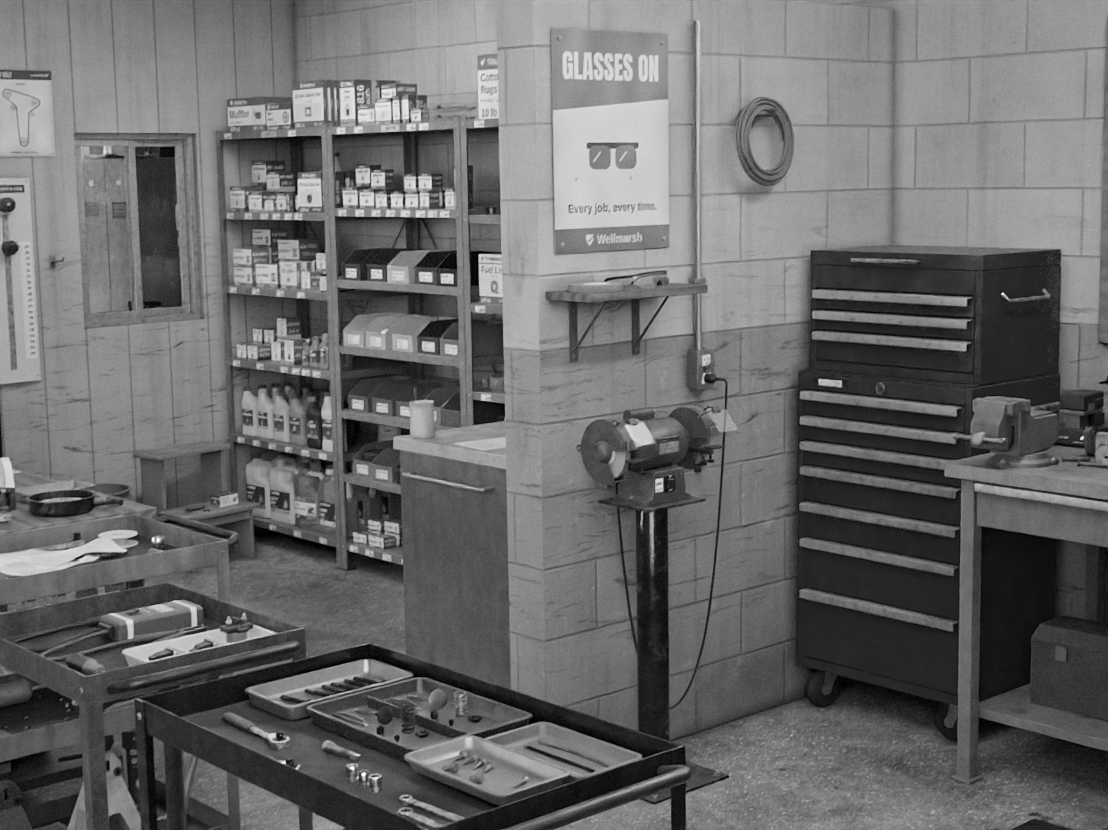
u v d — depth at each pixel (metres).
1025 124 5.214
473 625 5.072
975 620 4.705
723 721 5.289
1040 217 5.209
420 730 2.775
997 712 4.735
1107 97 4.981
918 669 5.091
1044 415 4.614
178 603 3.469
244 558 7.693
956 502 4.926
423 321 7.145
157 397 7.788
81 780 4.893
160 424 7.811
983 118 5.322
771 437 5.316
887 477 5.105
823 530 5.310
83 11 7.379
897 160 5.582
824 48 5.312
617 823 4.504
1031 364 5.049
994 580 5.014
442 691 2.905
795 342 5.350
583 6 4.633
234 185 7.952
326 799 2.430
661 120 4.862
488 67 6.428
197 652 3.093
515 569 4.817
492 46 7.032
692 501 4.694
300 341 7.650
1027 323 5.016
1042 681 4.771
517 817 2.347
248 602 6.900
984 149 5.331
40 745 3.741
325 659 3.082
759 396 5.260
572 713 2.737
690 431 4.779
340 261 8.008
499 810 2.324
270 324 8.152
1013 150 5.254
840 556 5.270
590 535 4.835
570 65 4.615
